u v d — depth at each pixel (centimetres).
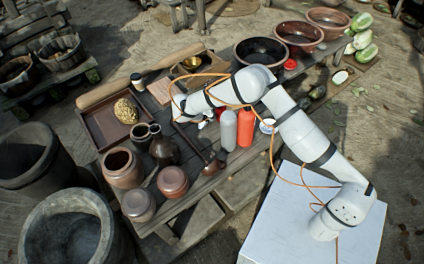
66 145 186.2
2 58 204.6
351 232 79.7
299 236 80.3
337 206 57.8
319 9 207.5
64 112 209.9
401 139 174.8
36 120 205.8
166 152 91.0
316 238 78.4
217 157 103.8
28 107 217.0
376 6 316.0
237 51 174.5
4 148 106.1
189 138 108.3
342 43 200.8
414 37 267.1
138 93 131.8
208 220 133.8
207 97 68.0
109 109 123.9
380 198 147.3
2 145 105.2
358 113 193.0
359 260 73.8
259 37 178.7
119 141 108.8
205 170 91.6
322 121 189.4
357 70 227.5
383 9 309.1
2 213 150.4
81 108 121.2
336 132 182.0
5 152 106.5
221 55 250.5
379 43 257.4
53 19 212.1
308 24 190.1
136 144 99.3
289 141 58.7
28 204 155.0
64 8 213.8
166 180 84.1
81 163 175.0
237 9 313.7
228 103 64.1
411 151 167.5
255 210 148.0
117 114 116.6
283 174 95.2
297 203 87.6
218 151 105.7
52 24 220.9
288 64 178.2
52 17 211.1
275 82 60.1
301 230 81.5
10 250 133.9
